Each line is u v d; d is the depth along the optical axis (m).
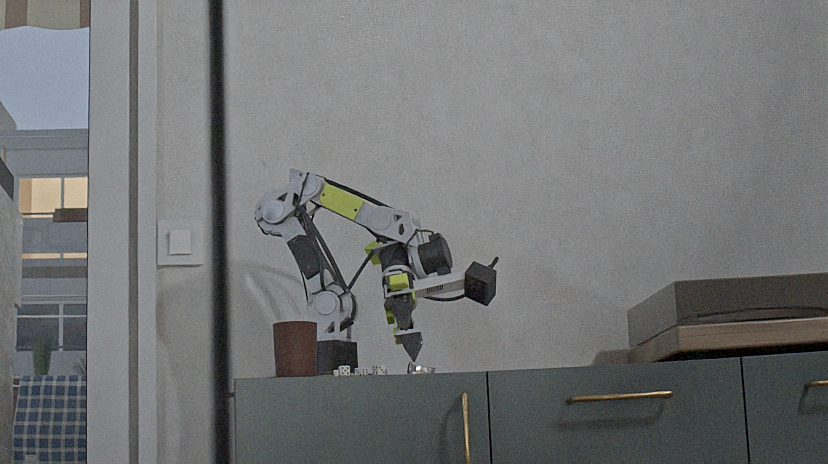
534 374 2.317
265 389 2.319
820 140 2.866
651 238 2.808
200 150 2.889
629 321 2.753
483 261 2.801
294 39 2.963
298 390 2.318
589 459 2.267
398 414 2.301
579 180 2.851
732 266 2.784
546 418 2.292
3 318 1.554
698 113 2.892
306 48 2.956
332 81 2.932
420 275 2.524
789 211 2.818
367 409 2.305
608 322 2.754
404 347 2.496
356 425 2.296
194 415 2.713
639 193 2.839
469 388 2.312
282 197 2.649
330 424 2.298
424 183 2.857
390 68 2.938
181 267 2.810
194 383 2.733
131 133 2.924
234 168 2.875
